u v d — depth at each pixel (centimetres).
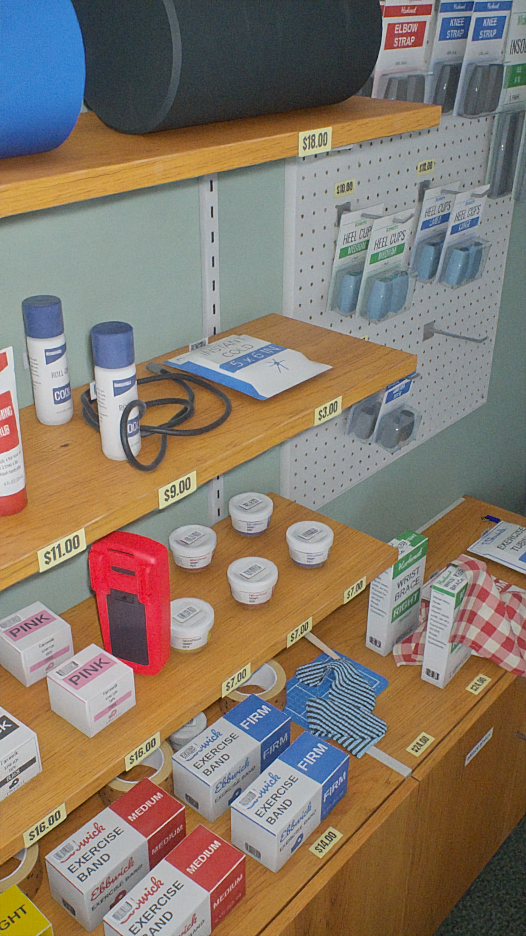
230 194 117.2
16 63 62.6
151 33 75.2
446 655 147.2
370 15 91.3
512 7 143.8
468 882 175.0
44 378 94.4
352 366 112.2
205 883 109.8
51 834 125.1
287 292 131.4
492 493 219.9
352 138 90.7
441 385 176.0
